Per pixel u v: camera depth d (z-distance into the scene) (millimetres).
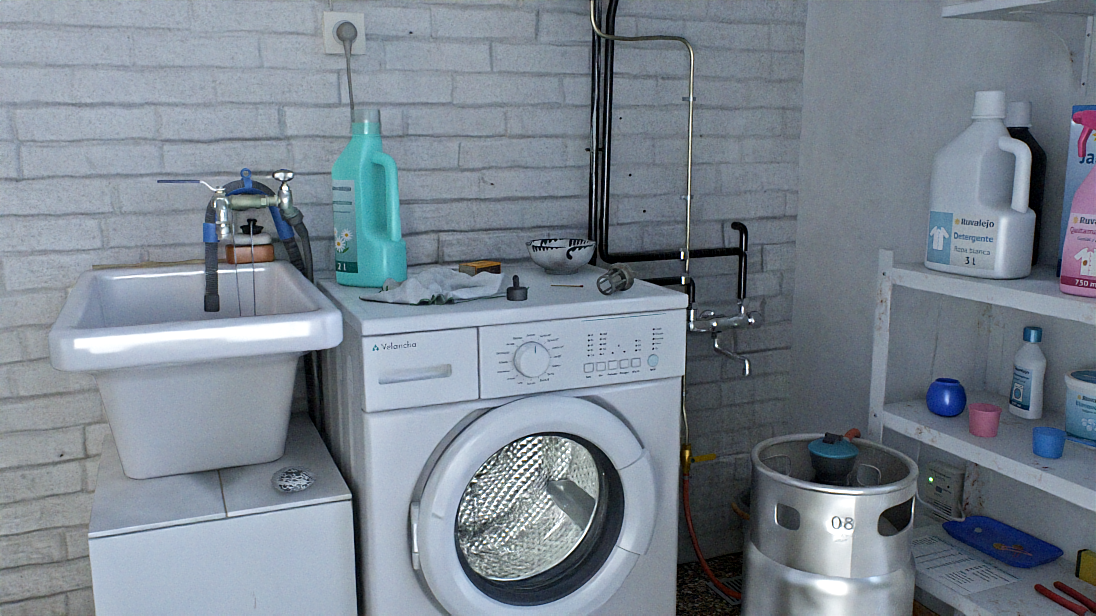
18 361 1834
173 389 1597
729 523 2568
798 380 2527
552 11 2127
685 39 2243
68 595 1946
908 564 1614
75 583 1944
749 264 2450
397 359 1521
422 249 2104
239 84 1896
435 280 1729
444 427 1576
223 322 1316
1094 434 1569
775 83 2386
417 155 2063
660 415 1739
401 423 1548
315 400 1979
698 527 2529
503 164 2140
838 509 1543
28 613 1919
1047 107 1763
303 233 1897
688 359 2432
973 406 1677
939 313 1961
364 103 2003
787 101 2405
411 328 1516
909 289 2123
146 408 1594
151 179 1870
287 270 1801
